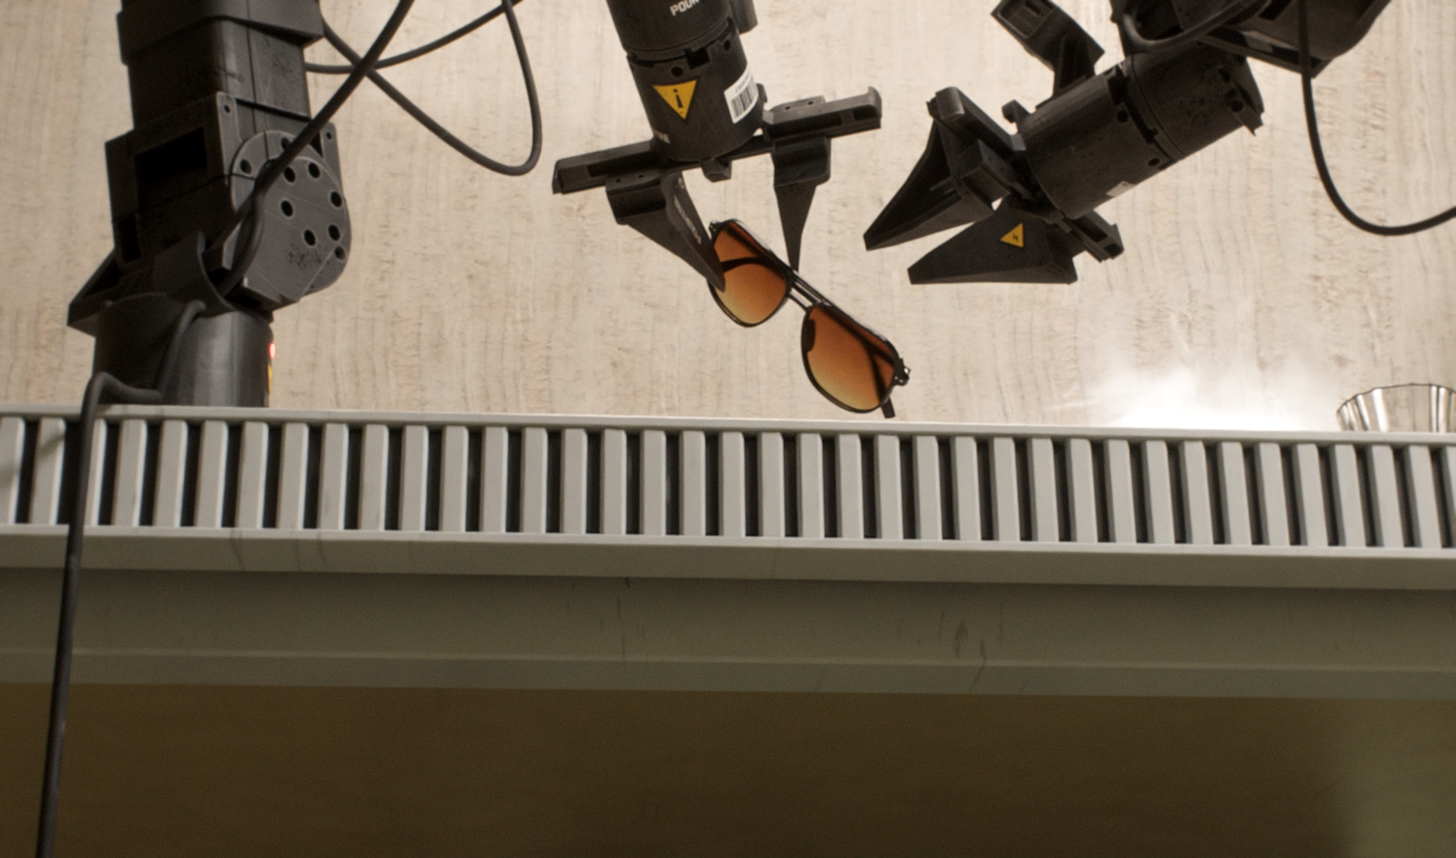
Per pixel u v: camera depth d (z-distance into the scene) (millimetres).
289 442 744
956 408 1781
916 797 1103
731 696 941
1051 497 758
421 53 1131
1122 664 782
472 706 950
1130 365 1806
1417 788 1098
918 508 753
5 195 1780
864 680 793
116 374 802
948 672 786
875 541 747
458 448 748
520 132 1837
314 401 1740
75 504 687
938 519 753
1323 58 1111
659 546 740
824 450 761
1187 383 1805
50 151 1797
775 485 752
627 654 769
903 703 954
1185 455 768
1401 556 760
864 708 960
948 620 782
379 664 770
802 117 1193
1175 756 1038
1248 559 758
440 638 765
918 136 1865
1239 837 1190
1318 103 1907
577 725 979
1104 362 1805
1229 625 790
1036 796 1104
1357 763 1053
